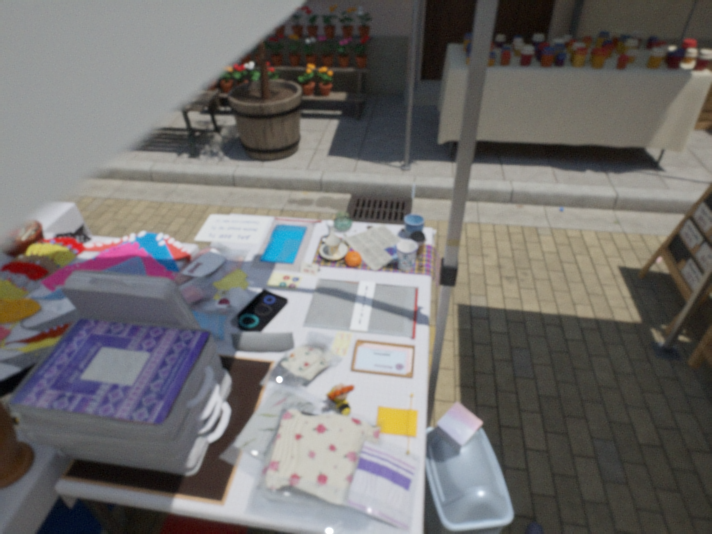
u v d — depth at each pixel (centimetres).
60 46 25.8
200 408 125.8
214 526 169.5
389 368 154.0
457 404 159.8
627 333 263.3
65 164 27.1
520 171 386.9
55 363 123.4
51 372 121.1
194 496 123.5
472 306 283.4
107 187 411.1
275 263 199.8
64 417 111.2
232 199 389.3
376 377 152.3
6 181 23.6
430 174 387.3
